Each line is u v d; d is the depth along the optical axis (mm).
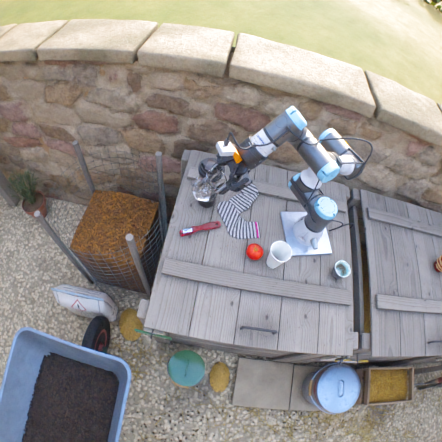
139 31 1082
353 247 1297
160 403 1509
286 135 670
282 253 1056
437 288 1115
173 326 923
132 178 1751
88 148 1567
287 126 648
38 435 984
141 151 1566
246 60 1020
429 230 1267
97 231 1428
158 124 1355
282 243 1022
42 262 1848
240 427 1484
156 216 1656
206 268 1028
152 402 1505
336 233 1198
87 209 1525
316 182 999
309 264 1106
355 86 1056
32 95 1253
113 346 1643
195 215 1154
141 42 1036
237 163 742
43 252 1887
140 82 1148
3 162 1816
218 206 1183
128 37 1043
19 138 1563
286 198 1243
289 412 1557
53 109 1326
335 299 1022
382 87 1104
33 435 978
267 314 985
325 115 1156
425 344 969
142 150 1525
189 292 992
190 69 1024
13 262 1804
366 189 1500
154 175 1732
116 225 1456
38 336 1131
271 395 1578
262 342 931
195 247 1083
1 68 1092
